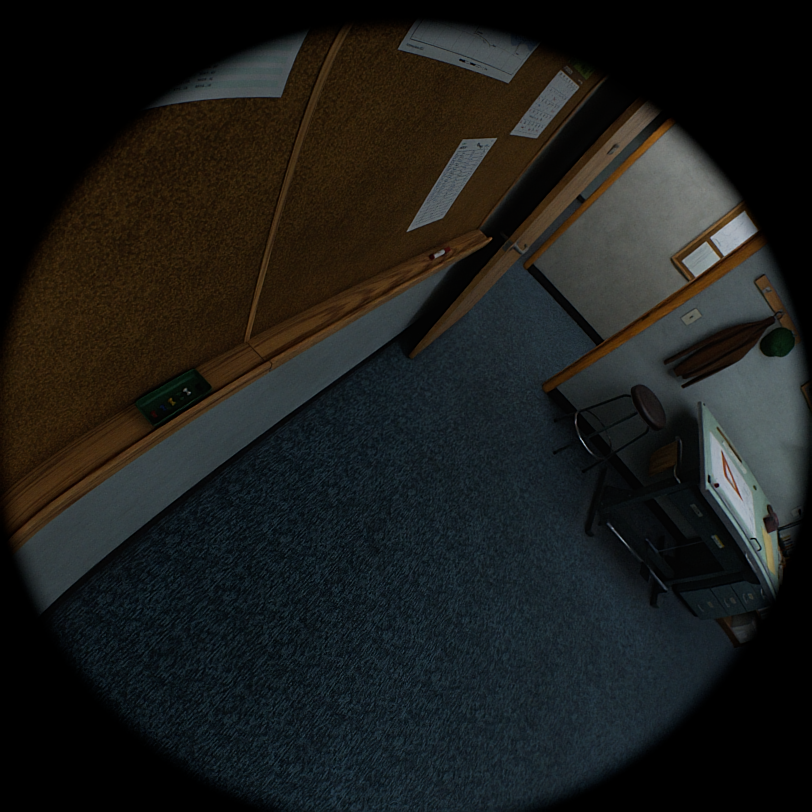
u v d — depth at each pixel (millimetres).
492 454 2403
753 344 1923
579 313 3922
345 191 598
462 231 1413
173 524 1363
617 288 3554
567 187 1444
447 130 668
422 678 1561
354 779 1245
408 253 1134
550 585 2158
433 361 2521
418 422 2210
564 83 838
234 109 316
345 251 790
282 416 1644
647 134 5621
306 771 1188
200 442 1071
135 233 349
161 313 486
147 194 322
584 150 1931
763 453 2271
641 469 2946
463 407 2465
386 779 1295
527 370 3055
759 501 2185
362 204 678
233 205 432
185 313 531
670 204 2860
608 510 2541
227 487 1527
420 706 1499
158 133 274
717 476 1880
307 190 520
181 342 581
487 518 2146
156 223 361
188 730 1080
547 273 3869
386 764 1325
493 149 925
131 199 312
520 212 2122
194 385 666
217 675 1212
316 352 1280
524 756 1596
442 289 2249
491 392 2685
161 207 350
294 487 1670
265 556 1483
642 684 2177
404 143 602
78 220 278
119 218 318
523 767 1565
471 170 939
